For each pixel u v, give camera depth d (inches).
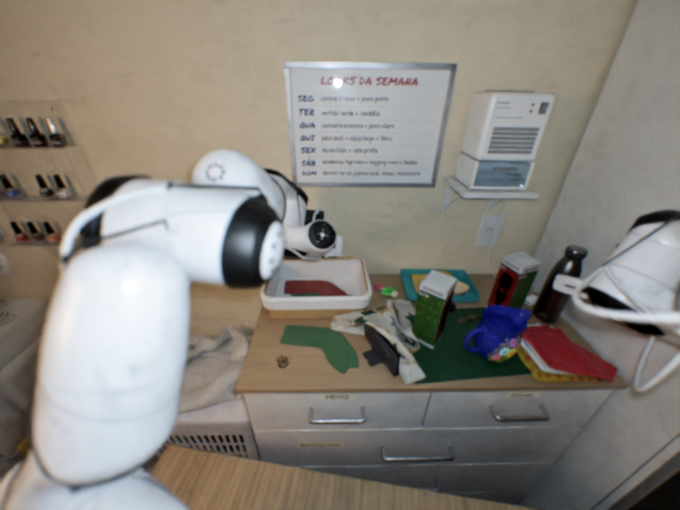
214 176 14.18
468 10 26.70
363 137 31.90
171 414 10.87
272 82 29.43
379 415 28.59
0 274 40.95
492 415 28.96
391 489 23.78
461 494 38.77
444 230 38.52
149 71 28.74
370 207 36.66
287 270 39.43
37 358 39.62
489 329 26.09
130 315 8.87
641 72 25.79
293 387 25.52
